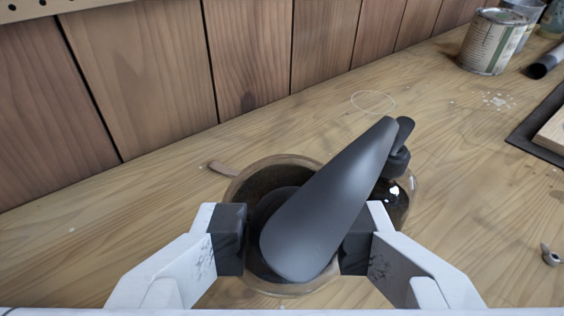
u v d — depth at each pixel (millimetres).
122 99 421
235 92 541
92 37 359
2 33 307
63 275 339
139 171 461
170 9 396
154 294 67
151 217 400
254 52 519
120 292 68
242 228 95
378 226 87
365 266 92
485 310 54
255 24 490
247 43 500
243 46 499
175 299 69
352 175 73
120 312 56
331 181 73
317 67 642
